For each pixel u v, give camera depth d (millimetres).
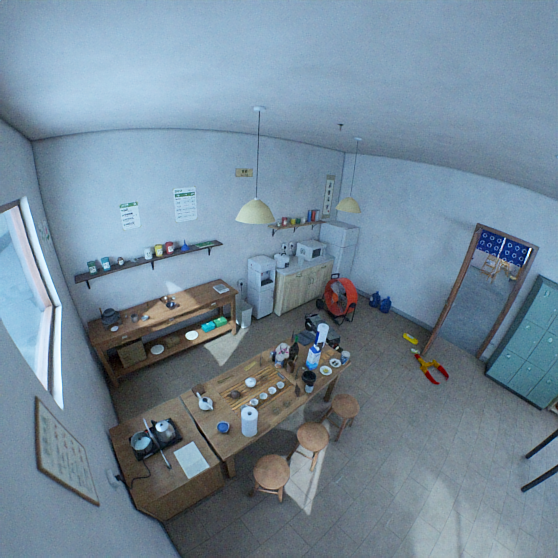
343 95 1009
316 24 419
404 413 2476
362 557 1240
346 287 3740
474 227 2788
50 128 1201
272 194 3505
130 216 2356
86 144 1712
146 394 2631
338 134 2271
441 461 1882
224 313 3988
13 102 585
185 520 1512
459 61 395
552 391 1924
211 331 3493
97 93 832
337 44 512
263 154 3062
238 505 1672
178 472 1343
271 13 386
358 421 2432
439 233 3282
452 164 2438
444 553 1106
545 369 2011
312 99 1161
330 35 466
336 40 489
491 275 6527
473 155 1541
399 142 2022
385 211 3935
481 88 485
